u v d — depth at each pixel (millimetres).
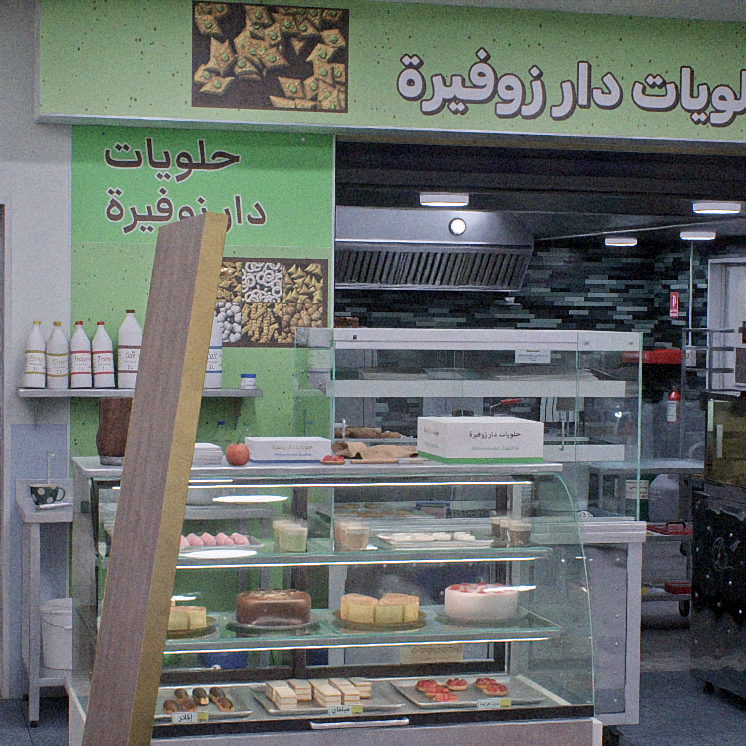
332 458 4823
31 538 7296
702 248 13977
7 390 7813
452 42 7907
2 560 7894
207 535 4849
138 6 7553
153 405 2302
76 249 7864
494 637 4777
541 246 14606
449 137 8220
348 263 13904
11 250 7794
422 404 14276
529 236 14091
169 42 7592
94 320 7896
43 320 7841
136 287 7937
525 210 10128
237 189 8034
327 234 8146
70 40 7487
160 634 2110
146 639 2106
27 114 7789
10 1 7752
